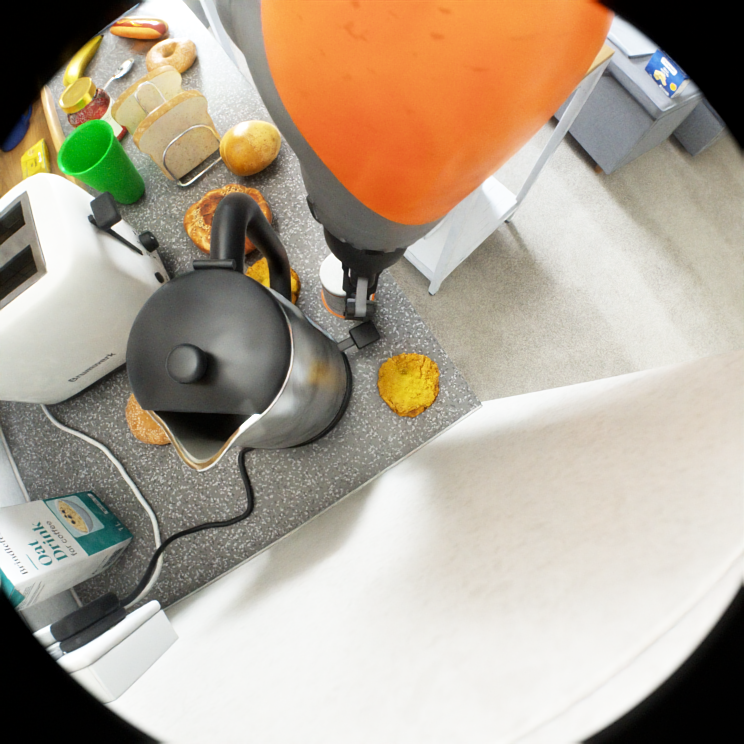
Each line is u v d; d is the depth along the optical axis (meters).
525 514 0.125
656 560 0.067
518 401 0.334
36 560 0.299
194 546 0.438
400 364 0.451
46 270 0.293
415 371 0.450
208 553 0.436
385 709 0.074
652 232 1.416
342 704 0.083
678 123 1.246
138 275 0.381
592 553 0.083
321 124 0.129
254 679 0.123
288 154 0.509
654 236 1.414
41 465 0.457
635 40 1.038
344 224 0.216
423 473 0.299
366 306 0.331
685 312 1.365
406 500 0.251
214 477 0.449
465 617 0.091
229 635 0.191
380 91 0.105
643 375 0.175
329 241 0.295
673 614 0.052
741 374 0.106
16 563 0.275
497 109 0.104
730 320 1.354
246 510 0.434
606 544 0.082
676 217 1.424
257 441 0.281
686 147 1.403
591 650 0.057
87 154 0.446
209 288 0.238
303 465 0.448
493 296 1.396
